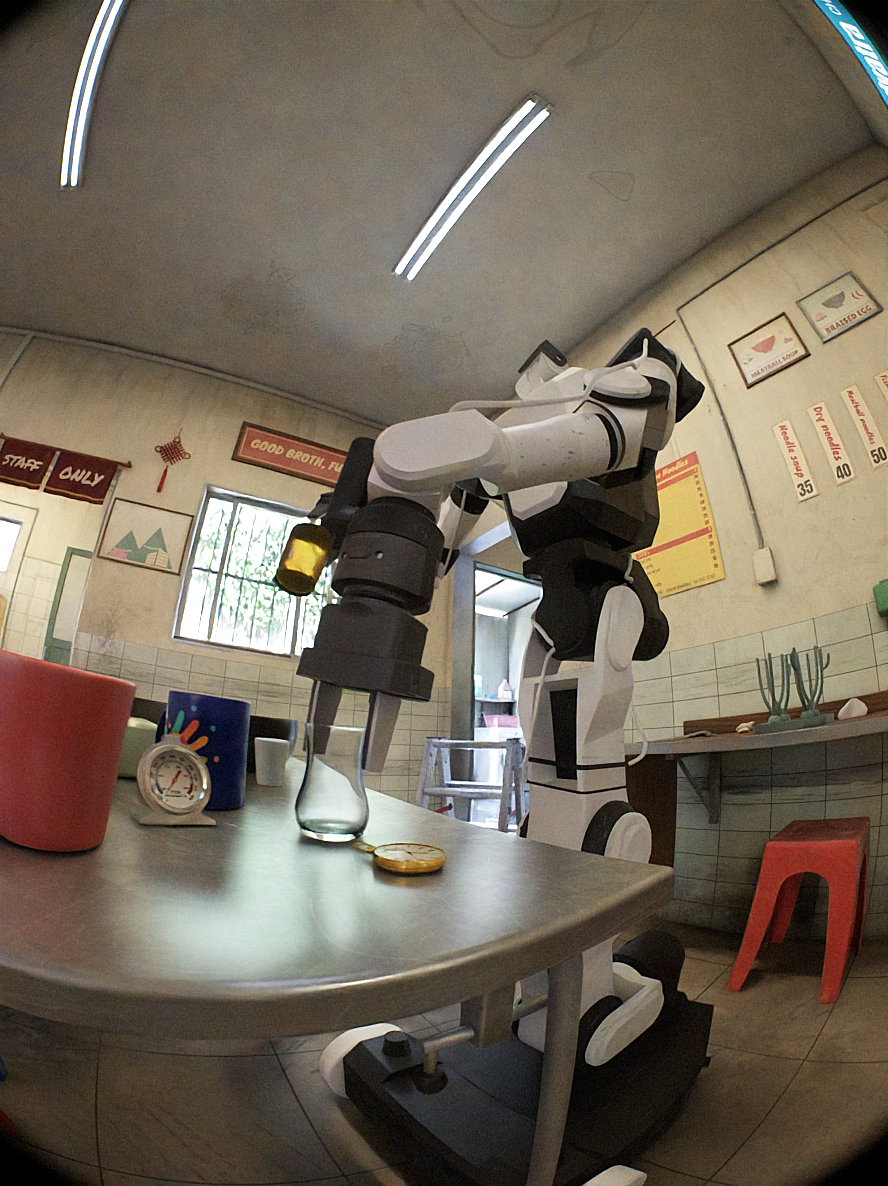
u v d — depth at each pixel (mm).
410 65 883
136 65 536
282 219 1613
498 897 184
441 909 168
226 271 1870
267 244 1746
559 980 185
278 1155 212
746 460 1401
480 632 6211
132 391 2259
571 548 643
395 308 2232
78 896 102
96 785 159
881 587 831
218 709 336
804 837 750
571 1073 152
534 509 690
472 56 837
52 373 1934
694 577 1544
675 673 1539
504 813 1665
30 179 834
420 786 1862
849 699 921
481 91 1006
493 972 126
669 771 1348
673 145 1090
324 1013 91
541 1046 409
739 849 1101
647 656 747
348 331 2392
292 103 1007
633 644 597
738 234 1389
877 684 856
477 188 1442
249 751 563
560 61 813
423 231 1685
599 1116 262
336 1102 396
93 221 1296
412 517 354
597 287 1989
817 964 585
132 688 195
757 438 1362
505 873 222
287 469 2752
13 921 63
